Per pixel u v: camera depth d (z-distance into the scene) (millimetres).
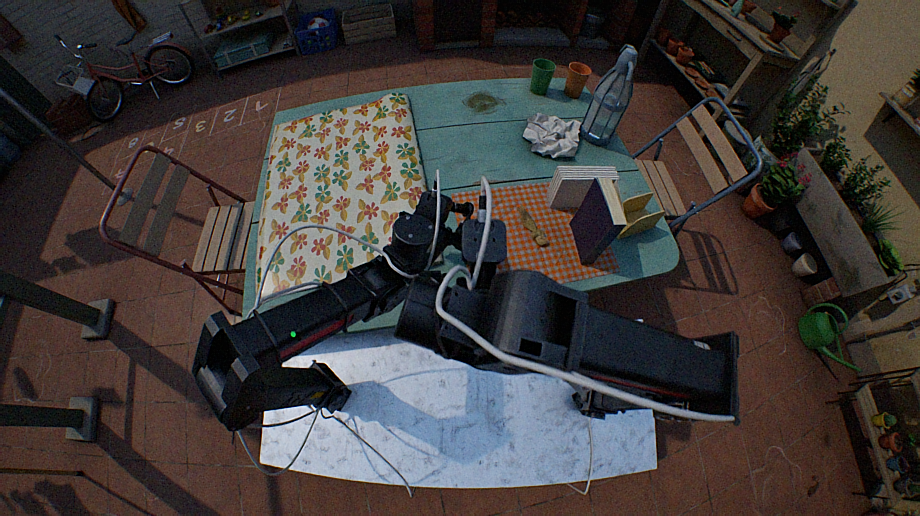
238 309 1383
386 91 968
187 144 1911
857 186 1042
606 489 1072
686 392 227
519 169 824
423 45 2290
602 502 1047
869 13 822
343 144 853
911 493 652
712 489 1026
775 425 1128
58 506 810
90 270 1433
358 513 1025
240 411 278
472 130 885
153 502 925
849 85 1058
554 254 717
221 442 1102
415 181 769
